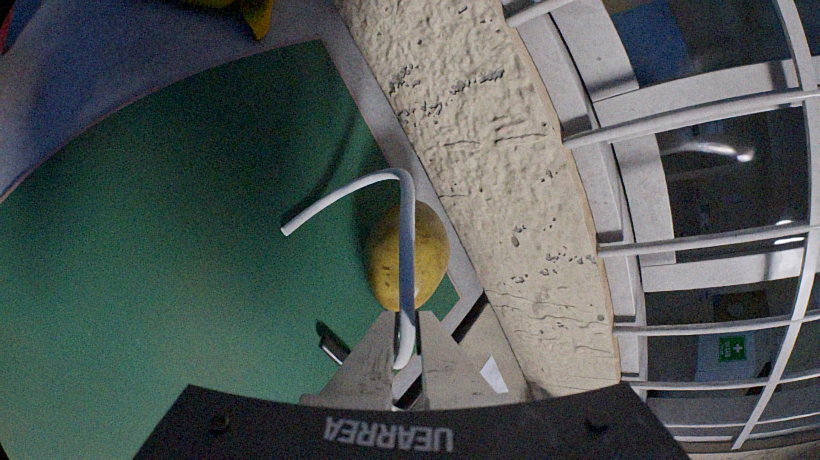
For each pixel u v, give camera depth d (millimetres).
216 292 187
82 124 116
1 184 56
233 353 188
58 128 99
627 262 290
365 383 97
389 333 135
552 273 334
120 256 139
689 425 301
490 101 269
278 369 209
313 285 240
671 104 201
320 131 258
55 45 76
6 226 62
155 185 161
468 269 378
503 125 276
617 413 60
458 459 53
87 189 122
